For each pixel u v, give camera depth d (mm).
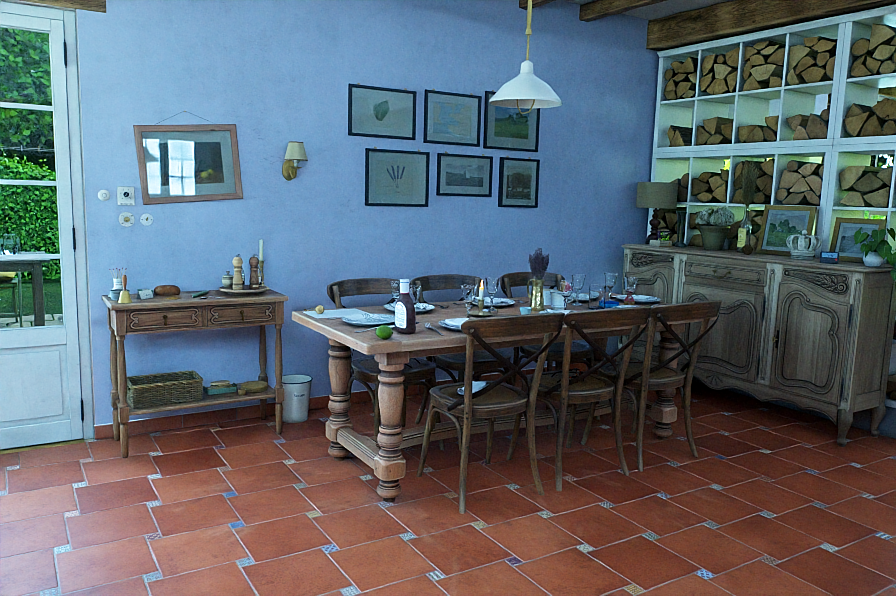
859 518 3192
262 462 3637
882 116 4280
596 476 3585
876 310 4128
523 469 3648
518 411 3243
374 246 4618
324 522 2996
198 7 3857
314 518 3030
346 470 3565
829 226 4572
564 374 3353
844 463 3873
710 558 2791
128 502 3129
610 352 5903
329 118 4336
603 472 3642
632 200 5793
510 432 4218
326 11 4234
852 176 4466
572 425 3922
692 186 5484
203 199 3993
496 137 4994
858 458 3958
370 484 3402
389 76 4507
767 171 4935
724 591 2556
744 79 5105
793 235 4442
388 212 4637
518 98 3499
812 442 4204
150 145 3820
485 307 3950
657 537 2953
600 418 4542
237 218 4126
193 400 3830
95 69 3640
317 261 4424
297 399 4243
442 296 4949
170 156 3881
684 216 5307
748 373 4622
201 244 4039
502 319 2949
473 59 4815
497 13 4865
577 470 3658
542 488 3343
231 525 2945
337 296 3896
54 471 3442
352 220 4510
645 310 3374
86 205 3704
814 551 2874
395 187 4631
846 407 4102
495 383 3099
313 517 3042
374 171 4536
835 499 3392
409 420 4385
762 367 4551
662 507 3244
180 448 3797
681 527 3050
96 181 3713
